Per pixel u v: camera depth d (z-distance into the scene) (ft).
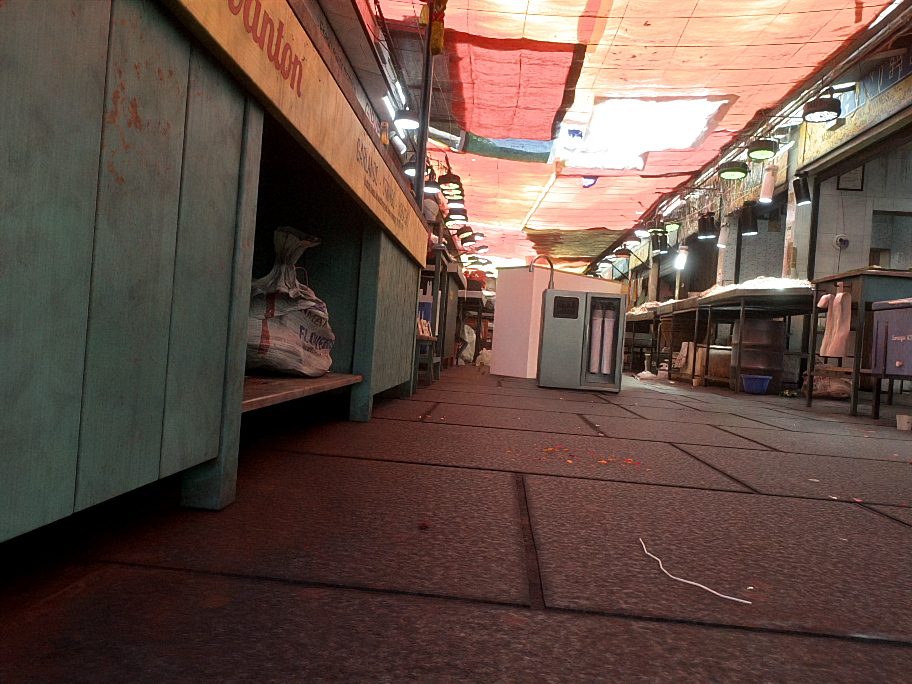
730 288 17.754
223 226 2.535
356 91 19.297
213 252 2.465
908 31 16.693
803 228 23.882
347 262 5.814
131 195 1.901
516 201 34.255
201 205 2.340
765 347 17.555
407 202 6.695
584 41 15.967
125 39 1.816
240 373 2.773
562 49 16.445
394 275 6.672
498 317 17.412
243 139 2.659
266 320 4.491
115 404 1.899
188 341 2.318
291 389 3.839
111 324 1.850
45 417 1.601
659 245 28.121
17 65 1.427
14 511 1.519
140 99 1.910
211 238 2.439
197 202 2.308
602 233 42.557
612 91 19.294
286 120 2.970
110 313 1.841
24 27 1.439
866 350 32.174
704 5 14.130
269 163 5.667
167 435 2.217
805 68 17.422
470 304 25.292
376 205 5.113
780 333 17.630
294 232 4.599
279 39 2.776
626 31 15.269
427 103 8.539
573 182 30.013
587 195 32.107
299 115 3.113
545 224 39.753
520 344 16.710
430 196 33.659
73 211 1.648
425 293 16.741
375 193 5.040
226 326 2.633
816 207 23.838
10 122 1.419
